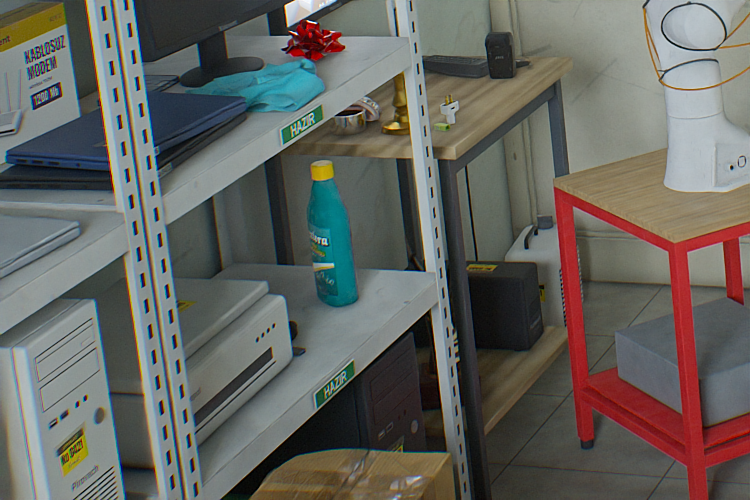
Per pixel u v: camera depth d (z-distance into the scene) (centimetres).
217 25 369.3
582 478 434.1
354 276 385.9
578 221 538.7
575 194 427.7
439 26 503.2
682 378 404.9
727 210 407.6
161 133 325.4
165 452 311.0
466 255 517.2
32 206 313.6
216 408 337.1
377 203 473.9
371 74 371.4
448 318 399.6
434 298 394.6
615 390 437.0
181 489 316.9
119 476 304.1
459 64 450.3
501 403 433.6
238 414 344.5
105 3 297.0
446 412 405.8
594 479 433.2
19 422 286.6
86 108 360.7
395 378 383.7
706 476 430.2
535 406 469.5
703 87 416.3
